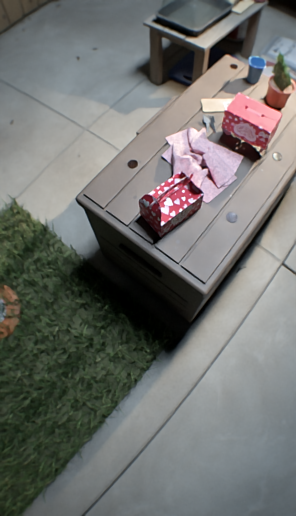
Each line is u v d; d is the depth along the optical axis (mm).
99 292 1565
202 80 1254
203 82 1250
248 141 1143
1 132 1893
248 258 1603
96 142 1837
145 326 1451
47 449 1342
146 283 1435
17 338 1504
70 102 1945
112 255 1447
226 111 1020
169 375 1445
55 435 1363
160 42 1666
